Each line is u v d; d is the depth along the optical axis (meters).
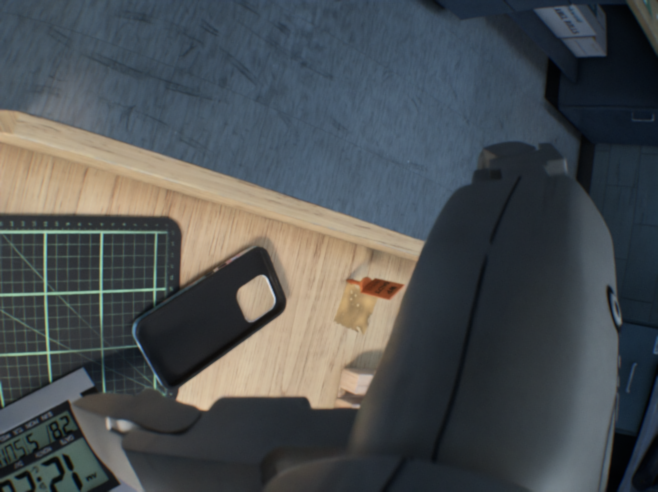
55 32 1.072
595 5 2.025
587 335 0.069
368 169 1.777
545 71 2.494
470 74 2.081
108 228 0.422
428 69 1.912
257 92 1.468
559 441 0.059
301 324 0.570
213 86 1.378
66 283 0.403
